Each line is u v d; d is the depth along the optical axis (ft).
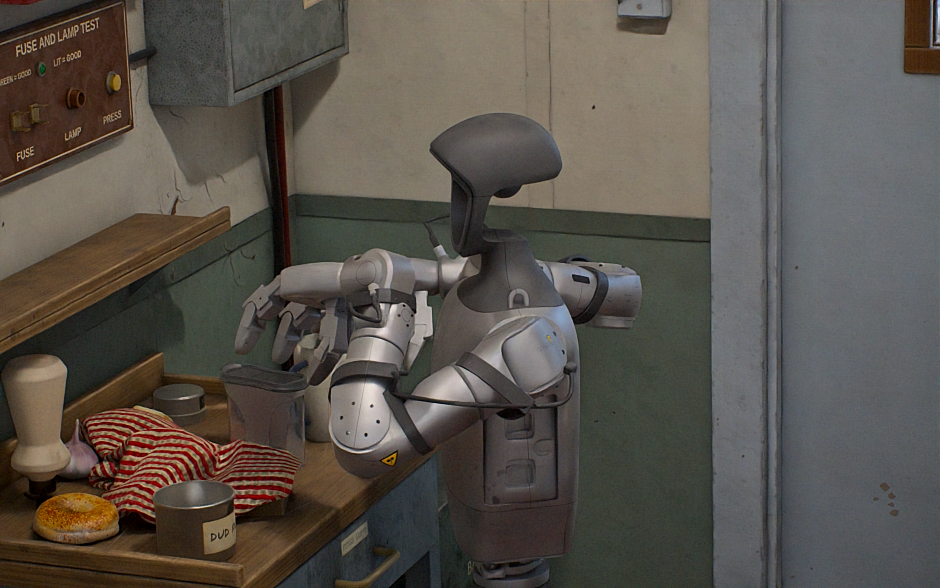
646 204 12.208
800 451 12.396
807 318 12.216
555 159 9.462
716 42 11.863
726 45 11.850
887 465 12.260
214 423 11.146
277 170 12.415
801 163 12.037
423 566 11.233
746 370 12.212
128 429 10.590
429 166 12.550
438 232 12.621
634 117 12.120
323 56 12.135
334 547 10.150
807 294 12.187
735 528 12.433
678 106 12.031
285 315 9.783
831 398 12.274
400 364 9.271
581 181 12.294
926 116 11.776
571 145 12.266
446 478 9.869
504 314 9.422
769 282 12.133
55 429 10.094
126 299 11.330
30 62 10.359
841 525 12.417
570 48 12.146
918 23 11.662
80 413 10.950
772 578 12.503
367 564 10.460
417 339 10.678
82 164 10.932
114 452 10.358
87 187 10.983
